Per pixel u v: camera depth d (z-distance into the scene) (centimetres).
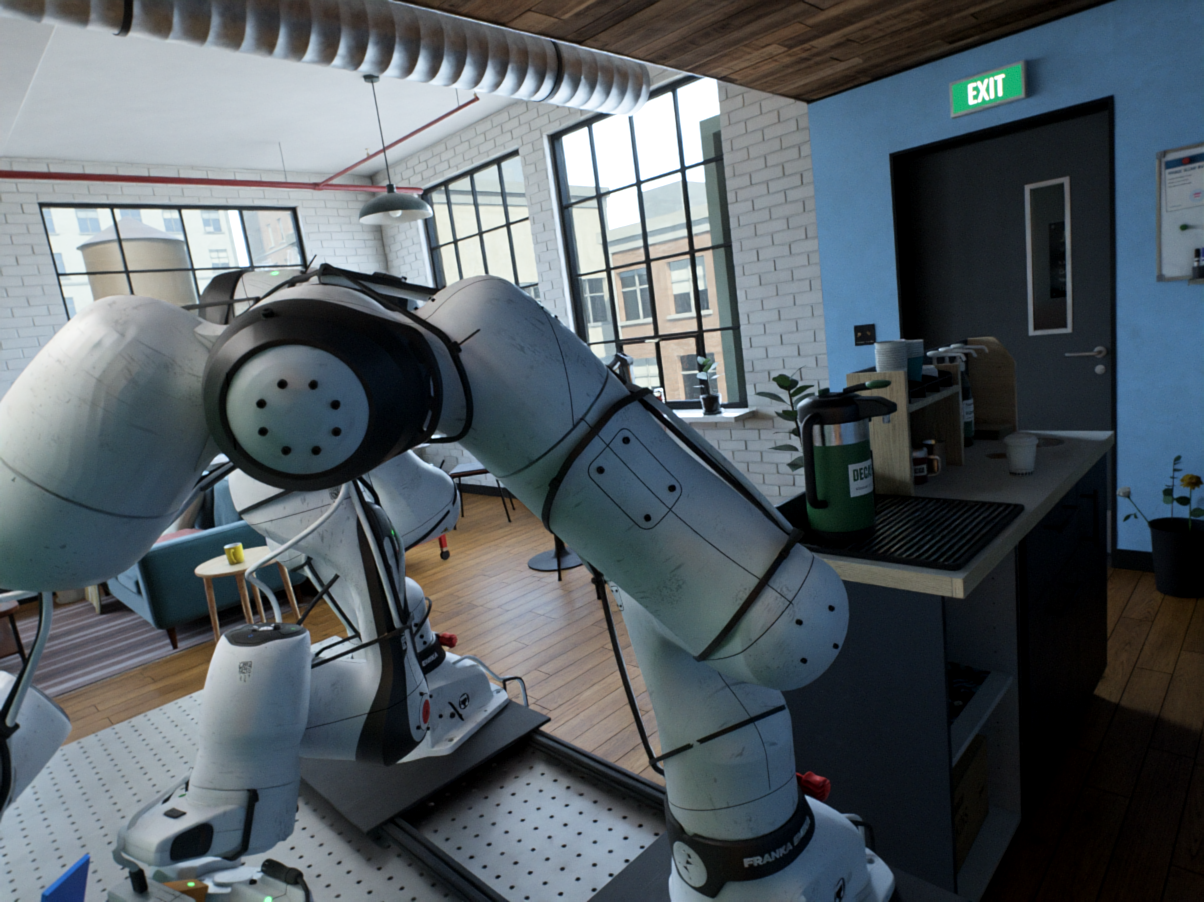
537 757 99.9
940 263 384.5
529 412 44.4
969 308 379.6
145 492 41.5
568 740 262.0
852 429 150.5
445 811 90.8
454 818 89.3
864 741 153.5
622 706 280.6
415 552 535.5
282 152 602.7
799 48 312.1
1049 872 175.8
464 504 675.8
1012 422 246.5
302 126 544.4
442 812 91.2
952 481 195.6
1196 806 190.0
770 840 56.1
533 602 403.1
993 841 172.8
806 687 160.9
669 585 48.5
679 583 48.2
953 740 152.2
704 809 56.4
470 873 76.7
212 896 57.7
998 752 181.0
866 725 152.2
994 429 237.5
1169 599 306.2
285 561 92.0
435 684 100.8
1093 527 219.7
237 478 64.5
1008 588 170.6
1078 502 204.0
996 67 333.6
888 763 150.6
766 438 466.9
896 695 145.8
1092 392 349.4
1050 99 322.0
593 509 47.5
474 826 87.2
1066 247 343.3
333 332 36.3
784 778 56.9
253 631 63.2
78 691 362.8
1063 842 184.4
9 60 320.4
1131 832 184.5
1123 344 323.7
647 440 48.5
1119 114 306.3
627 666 312.8
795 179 414.1
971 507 169.3
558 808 88.5
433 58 313.1
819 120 396.7
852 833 65.3
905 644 141.9
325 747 67.9
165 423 40.4
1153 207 305.5
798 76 350.7
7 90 350.6
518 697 298.3
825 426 151.2
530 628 367.6
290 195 665.3
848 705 154.3
